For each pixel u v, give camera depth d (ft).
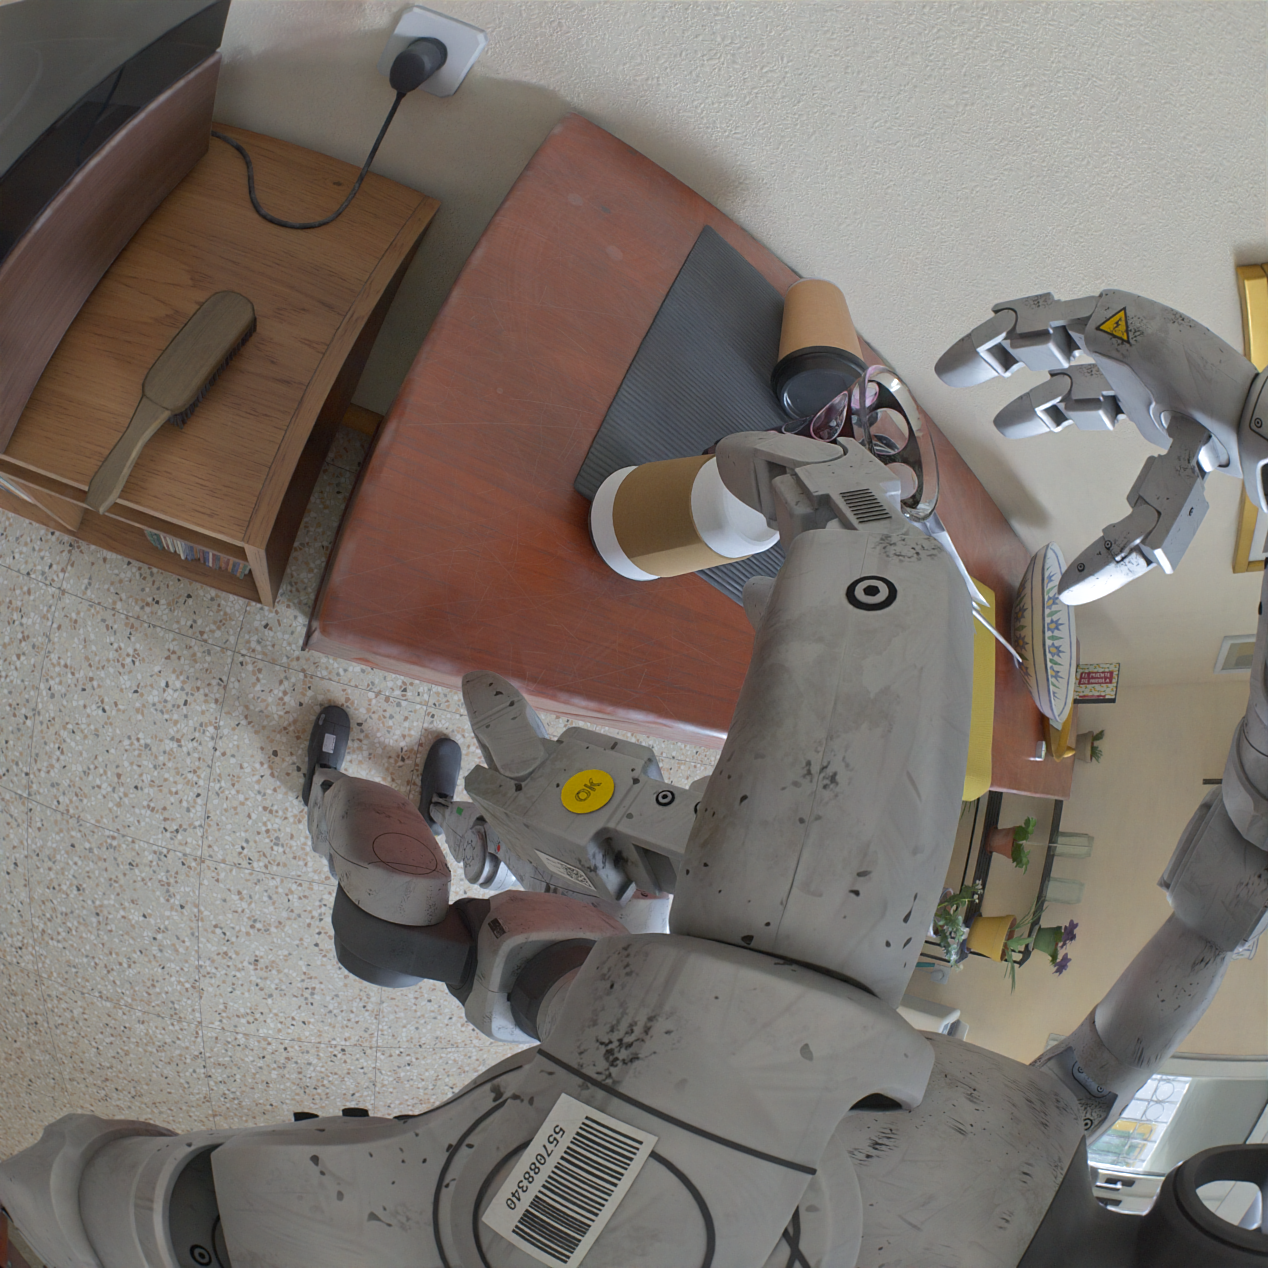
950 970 5.991
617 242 1.110
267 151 1.042
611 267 1.095
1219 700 4.077
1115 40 0.321
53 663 1.965
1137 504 0.489
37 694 1.872
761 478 0.515
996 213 1.080
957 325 1.595
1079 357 1.464
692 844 0.248
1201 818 0.462
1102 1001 0.567
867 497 0.366
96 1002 1.711
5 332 0.465
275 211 1.101
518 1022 1.084
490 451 0.914
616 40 0.851
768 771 0.238
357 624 0.770
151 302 0.910
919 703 0.222
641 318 1.135
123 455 0.841
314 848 1.918
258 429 1.141
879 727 0.223
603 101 1.064
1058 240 1.056
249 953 2.527
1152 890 4.135
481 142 1.229
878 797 0.211
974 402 1.960
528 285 0.968
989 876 6.125
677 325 1.190
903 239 1.324
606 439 1.051
